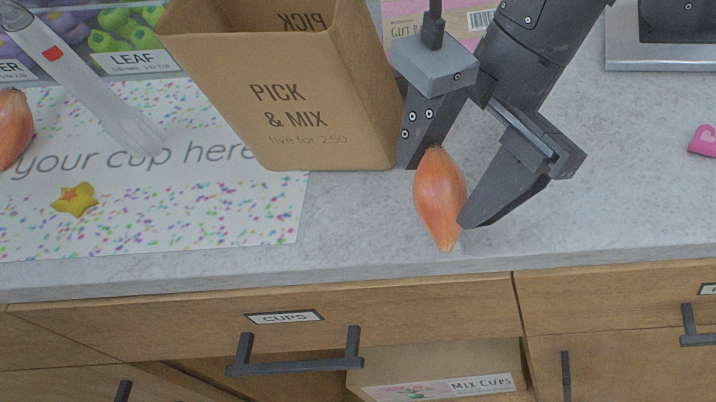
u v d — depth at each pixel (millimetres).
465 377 1037
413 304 510
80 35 581
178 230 471
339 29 378
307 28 455
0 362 579
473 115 523
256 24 452
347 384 1022
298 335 561
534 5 334
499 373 1035
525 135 368
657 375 769
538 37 341
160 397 723
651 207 467
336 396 1128
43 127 533
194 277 450
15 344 539
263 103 422
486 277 476
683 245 450
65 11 567
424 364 1036
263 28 455
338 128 447
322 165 487
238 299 480
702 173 482
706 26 541
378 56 455
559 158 357
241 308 497
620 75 542
